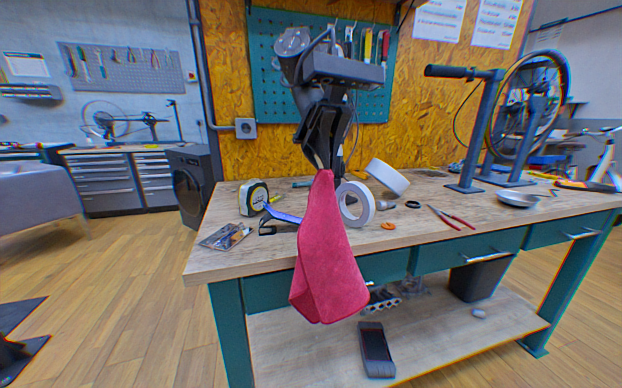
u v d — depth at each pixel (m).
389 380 0.838
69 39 2.327
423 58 1.005
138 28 2.449
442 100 1.111
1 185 1.595
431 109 1.111
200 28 0.746
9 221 1.651
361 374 0.857
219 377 1.036
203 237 0.516
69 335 1.223
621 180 2.209
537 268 1.798
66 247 2.012
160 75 2.636
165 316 1.343
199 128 2.963
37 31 2.242
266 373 0.857
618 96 2.589
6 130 2.432
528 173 1.103
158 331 1.250
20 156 2.167
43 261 1.822
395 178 0.699
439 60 1.031
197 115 2.903
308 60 0.280
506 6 1.031
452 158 1.265
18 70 2.296
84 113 2.570
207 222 0.587
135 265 1.785
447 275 1.390
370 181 0.959
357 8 0.857
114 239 2.145
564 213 0.699
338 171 0.699
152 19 2.456
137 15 2.411
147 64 2.566
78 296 1.481
